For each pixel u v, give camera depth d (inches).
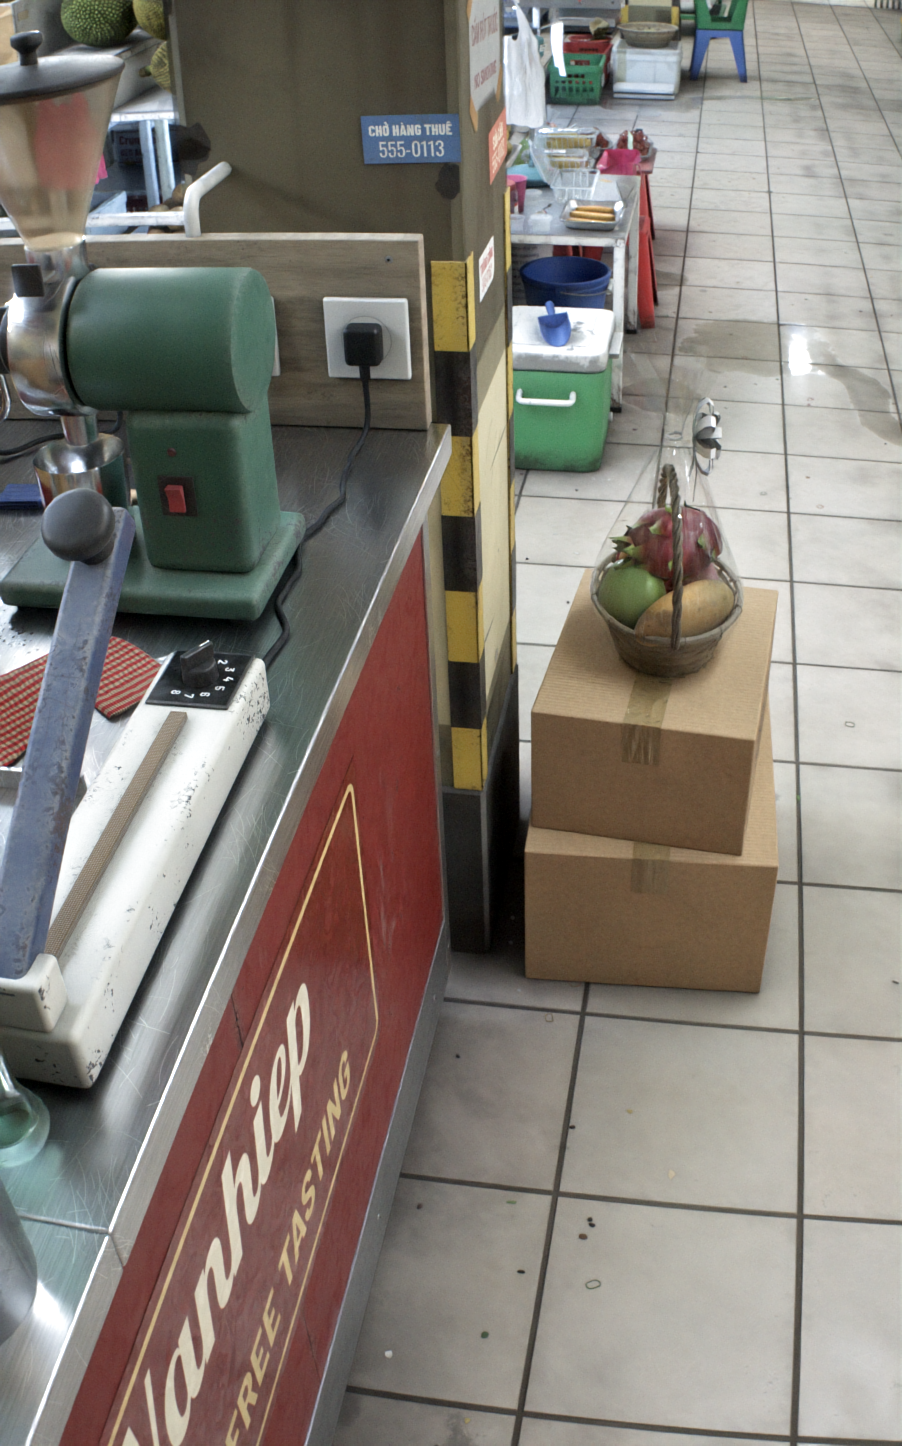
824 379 144.58
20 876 28.00
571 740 69.26
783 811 88.29
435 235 55.34
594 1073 71.72
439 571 64.80
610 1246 63.20
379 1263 62.69
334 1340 51.65
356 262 51.60
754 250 180.80
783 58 303.60
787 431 133.97
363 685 49.64
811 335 155.09
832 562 113.42
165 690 37.60
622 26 267.54
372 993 54.88
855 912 80.73
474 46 53.84
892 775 90.92
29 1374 23.57
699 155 223.78
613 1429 55.56
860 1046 72.51
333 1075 49.21
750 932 73.21
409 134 52.92
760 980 75.26
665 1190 65.67
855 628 105.35
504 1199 65.52
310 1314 47.94
